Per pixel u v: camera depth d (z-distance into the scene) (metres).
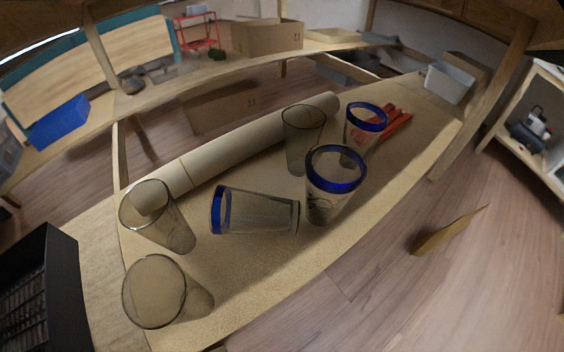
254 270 0.324
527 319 0.385
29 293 0.216
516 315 0.414
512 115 0.968
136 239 0.351
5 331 0.156
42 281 0.240
